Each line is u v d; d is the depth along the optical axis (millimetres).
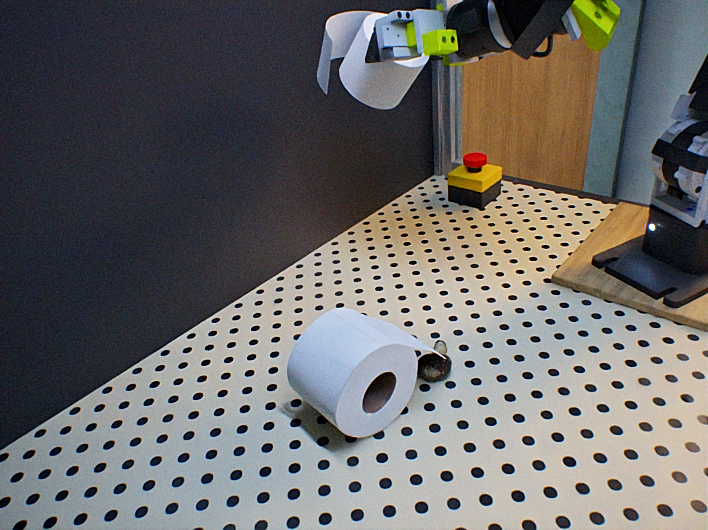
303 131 800
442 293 758
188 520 503
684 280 688
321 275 828
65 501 535
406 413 583
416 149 1025
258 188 766
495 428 555
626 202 926
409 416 579
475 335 677
